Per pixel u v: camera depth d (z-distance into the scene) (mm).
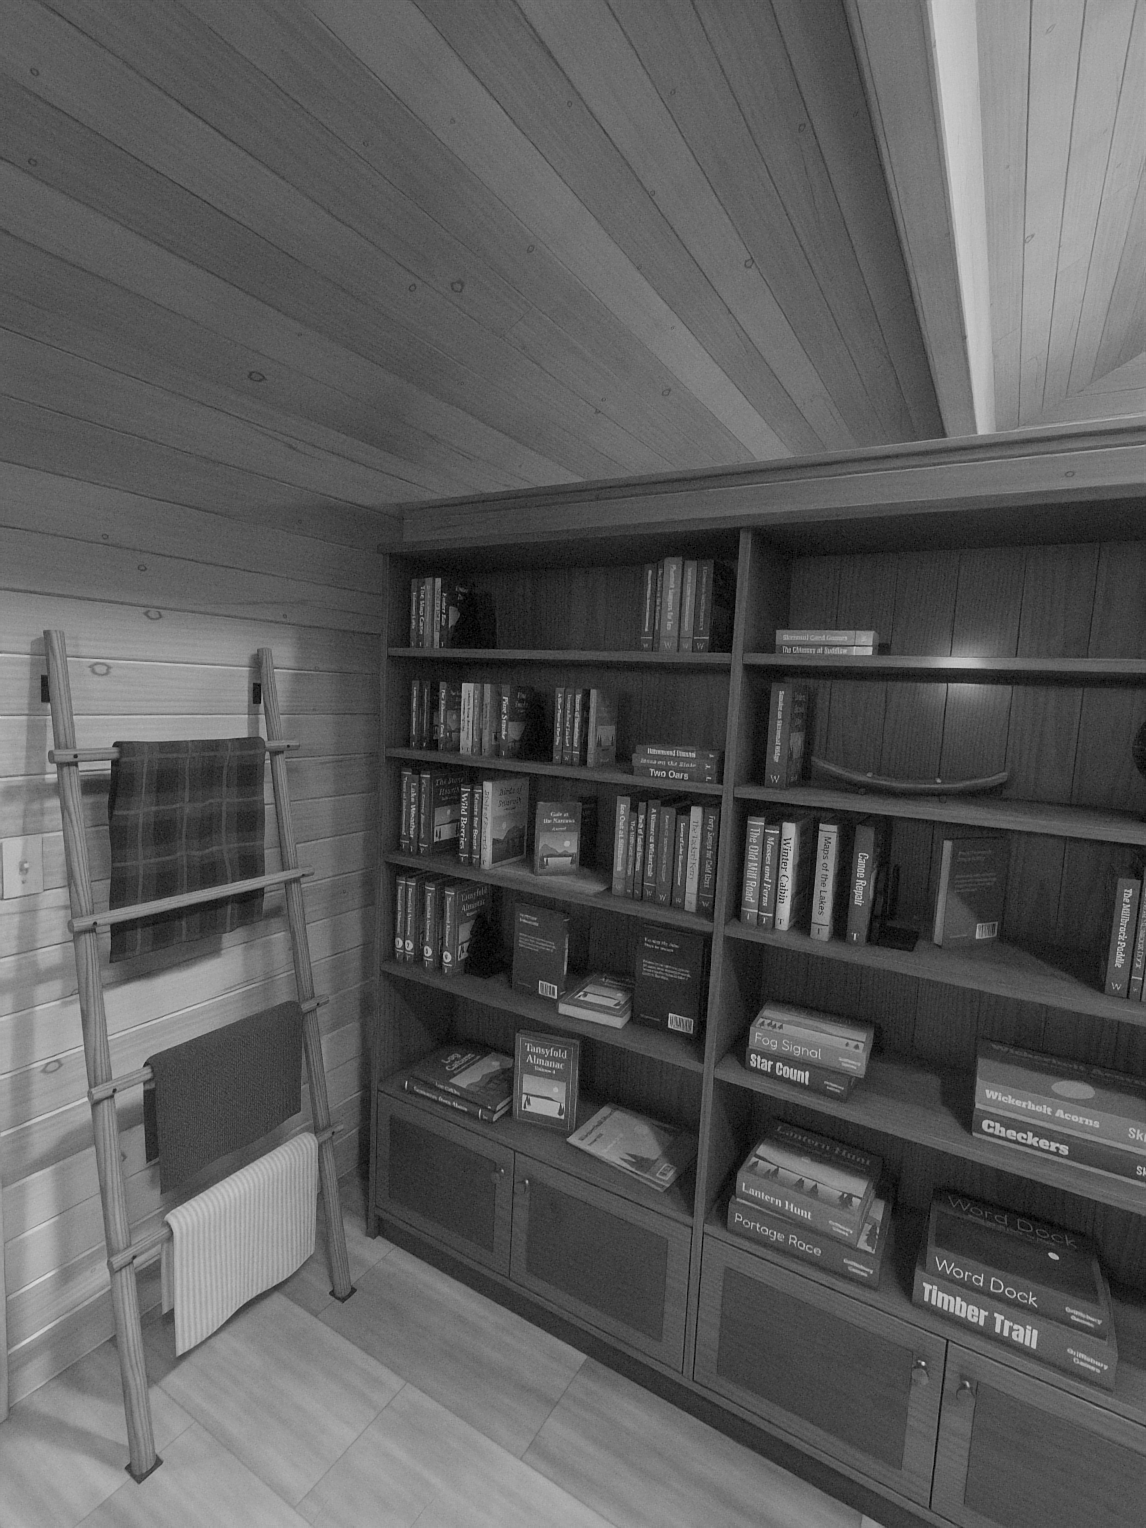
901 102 1317
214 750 1660
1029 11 1654
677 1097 1888
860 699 1603
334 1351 1701
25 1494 1378
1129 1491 1170
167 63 1135
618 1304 1643
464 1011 2239
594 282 1887
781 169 1789
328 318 1674
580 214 1682
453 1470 1456
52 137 1164
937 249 1735
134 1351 1425
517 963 1823
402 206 1497
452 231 1594
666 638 1550
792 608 1666
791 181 1836
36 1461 1436
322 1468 1448
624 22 1340
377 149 1375
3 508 1381
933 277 1849
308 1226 1766
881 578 1567
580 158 1554
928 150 1428
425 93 1319
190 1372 1634
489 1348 1728
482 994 1799
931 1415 1320
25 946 1479
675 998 1626
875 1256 1377
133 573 1593
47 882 1503
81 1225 1624
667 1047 1573
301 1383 1621
